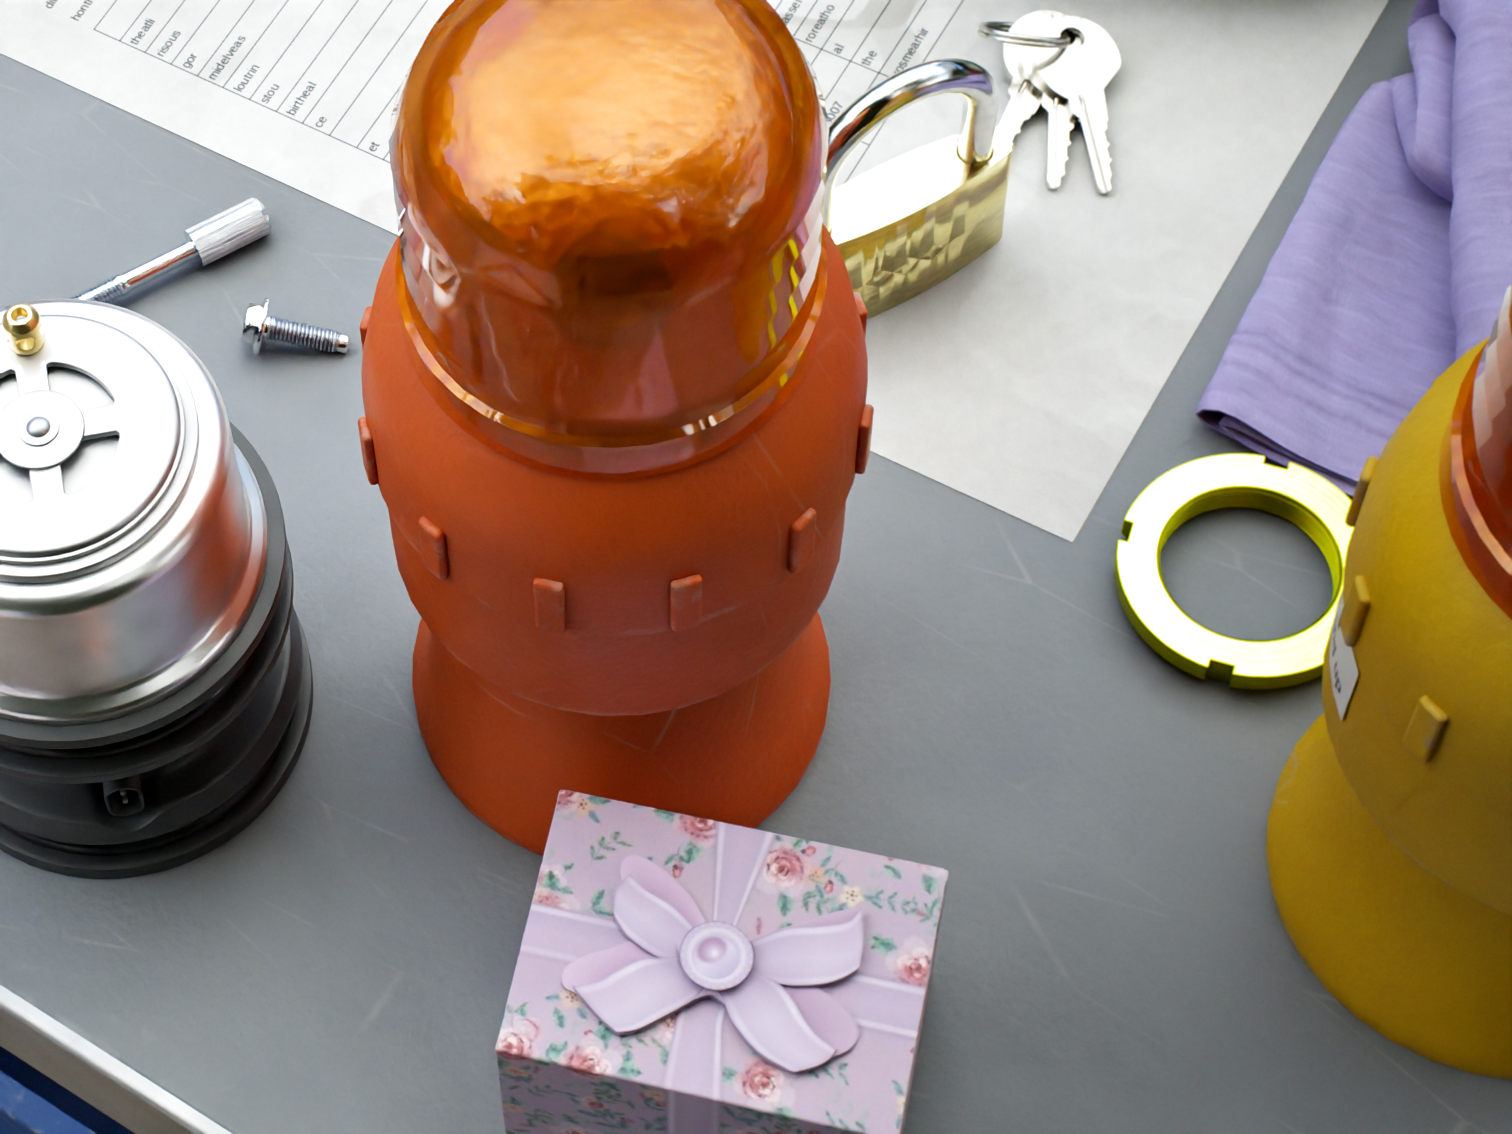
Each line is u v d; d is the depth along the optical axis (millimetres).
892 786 772
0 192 881
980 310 834
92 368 708
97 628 696
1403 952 712
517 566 656
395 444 663
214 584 715
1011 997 745
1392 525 628
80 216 874
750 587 666
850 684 786
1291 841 743
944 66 775
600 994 695
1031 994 745
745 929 702
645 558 647
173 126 886
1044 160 854
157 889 777
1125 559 786
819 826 769
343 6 900
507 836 773
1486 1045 720
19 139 889
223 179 876
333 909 770
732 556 652
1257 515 798
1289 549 793
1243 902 751
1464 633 612
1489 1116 722
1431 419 632
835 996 692
